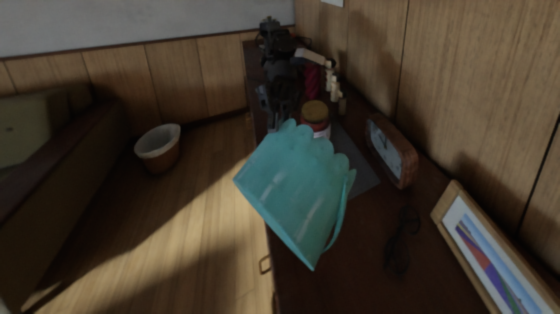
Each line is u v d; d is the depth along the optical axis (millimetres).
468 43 428
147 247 856
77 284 754
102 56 1212
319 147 302
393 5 621
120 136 1213
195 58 1439
